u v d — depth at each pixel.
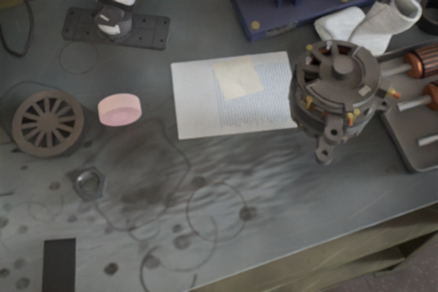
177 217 0.969
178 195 0.988
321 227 0.949
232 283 1.271
